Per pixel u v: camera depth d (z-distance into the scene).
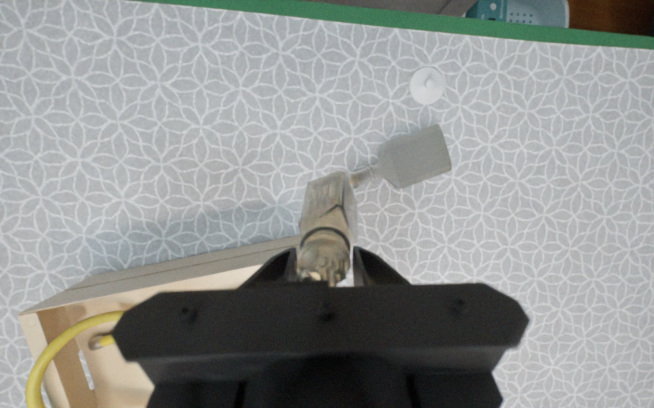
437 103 0.512
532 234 0.561
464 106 0.517
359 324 0.080
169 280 0.389
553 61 0.520
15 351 0.503
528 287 0.575
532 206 0.554
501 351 0.095
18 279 0.488
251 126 0.489
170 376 0.095
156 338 0.077
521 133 0.533
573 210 0.562
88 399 0.441
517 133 0.532
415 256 0.546
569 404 0.621
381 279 0.148
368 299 0.087
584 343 0.604
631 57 0.532
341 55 0.487
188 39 0.463
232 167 0.495
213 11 0.461
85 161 0.473
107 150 0.474
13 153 0.462
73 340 0.435
